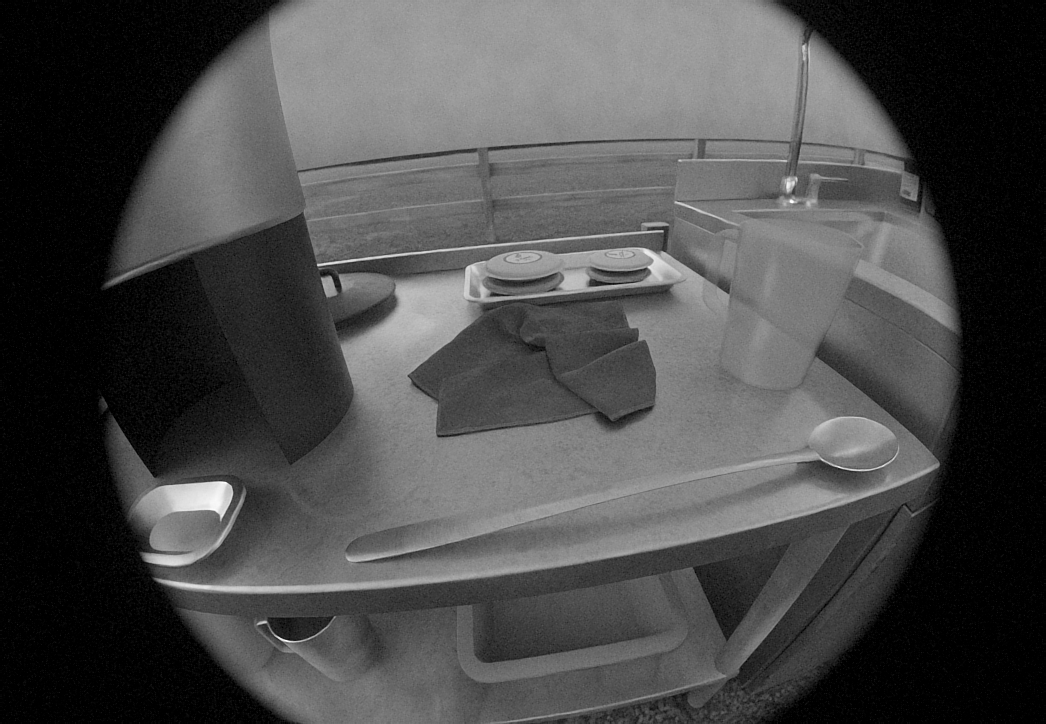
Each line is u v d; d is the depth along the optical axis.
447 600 0.242
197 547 0.244
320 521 0.269
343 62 0.615
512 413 0.363
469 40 0.631
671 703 0.705
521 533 0.255
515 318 0.493
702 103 0.722
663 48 0.667
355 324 0.568
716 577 0.743
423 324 0.552
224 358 0.433
